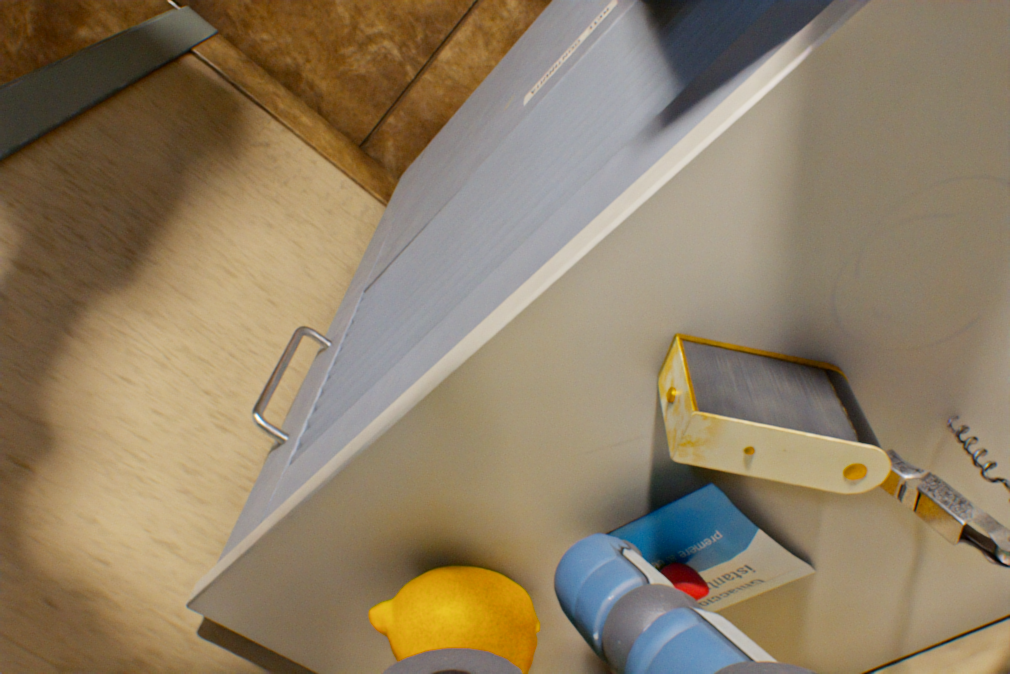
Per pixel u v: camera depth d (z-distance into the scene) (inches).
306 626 20.14
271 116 42.28
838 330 13.12
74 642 19.06
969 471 14.83
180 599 21.64
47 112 29.46
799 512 15.93
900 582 17.02
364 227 41.90
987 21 10.02
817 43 10.39
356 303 29.53
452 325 16.94
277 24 42.84
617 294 13.06
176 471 24.13
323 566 18.48
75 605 19.61
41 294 24.71
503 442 15.43
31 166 27.81
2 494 20.05
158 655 20.27
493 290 16.08
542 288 13.16
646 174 12.41
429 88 44.31
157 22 39.21
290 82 44.79
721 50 14.20
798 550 16.66
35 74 30.35
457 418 15.14
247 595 19.50
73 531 20.73
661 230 12.26
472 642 15.79
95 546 20.90
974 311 12.67
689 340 13.32
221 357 28.50
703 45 15.04
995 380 13.48
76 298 25.57
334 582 18.84
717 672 3.07
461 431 15.34
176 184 32.93
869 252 12.18
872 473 12.00
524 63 32.99
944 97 10.64
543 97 24.78
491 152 26.20
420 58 43.31
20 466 20.82
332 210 40.65
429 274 22.74
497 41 42.39
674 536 15.34
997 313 12.66
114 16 43.34
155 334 26.98
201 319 28.99
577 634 19.30
